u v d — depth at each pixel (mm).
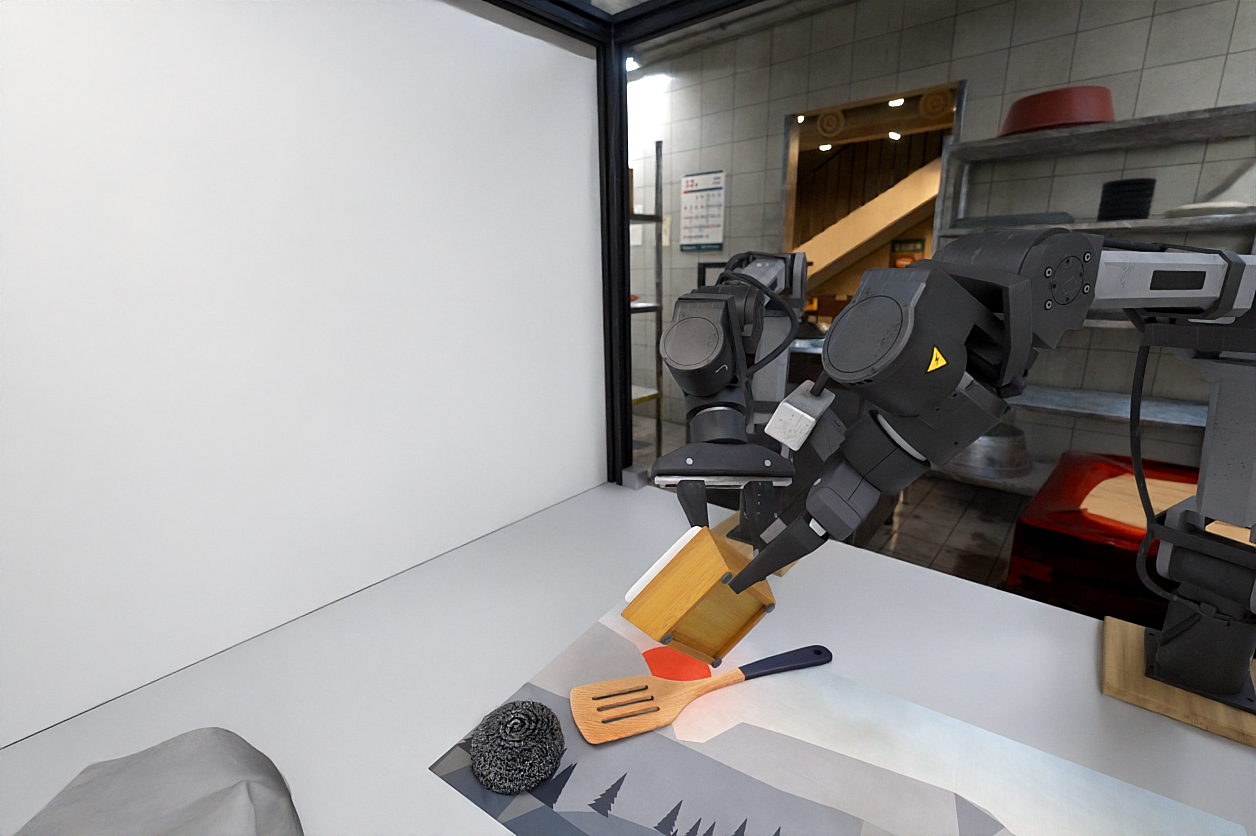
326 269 683
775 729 532
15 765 508
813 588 766
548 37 882
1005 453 2619
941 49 2810
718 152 3722
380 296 739
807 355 1979
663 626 419
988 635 664
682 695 568
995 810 450
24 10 471
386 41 697
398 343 767
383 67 699
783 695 574
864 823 441
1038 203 2679
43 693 543
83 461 541
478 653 647
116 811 460
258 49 598
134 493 574
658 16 871
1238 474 498
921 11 2834
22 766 507
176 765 490
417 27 723
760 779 481
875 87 3037
